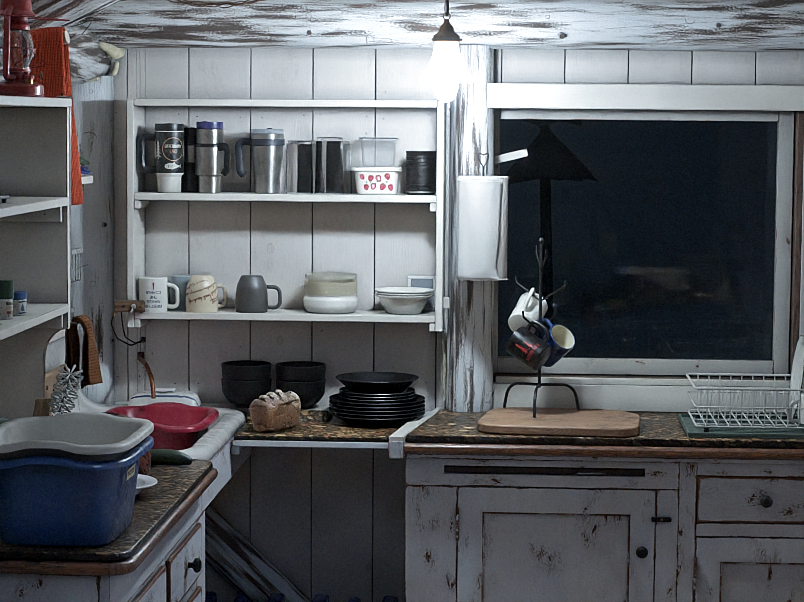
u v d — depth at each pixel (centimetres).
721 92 571.2
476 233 559.8
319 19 572.0
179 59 590.1
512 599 544.2
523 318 554.3
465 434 541.4
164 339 597.4
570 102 574.1
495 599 544.5
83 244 588.1
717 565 539.2
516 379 589.0
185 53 589.8
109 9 575.8
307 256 592.6
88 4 518.2
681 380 586.0
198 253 594.6
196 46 580.3
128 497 413.2
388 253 591.1
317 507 598.7
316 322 594.1
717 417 572.5
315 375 582.6
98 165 587.9
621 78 582.5
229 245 593.8
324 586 600.6
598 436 537.8
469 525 542.5
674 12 565.9
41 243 483.5
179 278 587.1
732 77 580.5
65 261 483.6
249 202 592.4
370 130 588.3
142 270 592.3
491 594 544.4
